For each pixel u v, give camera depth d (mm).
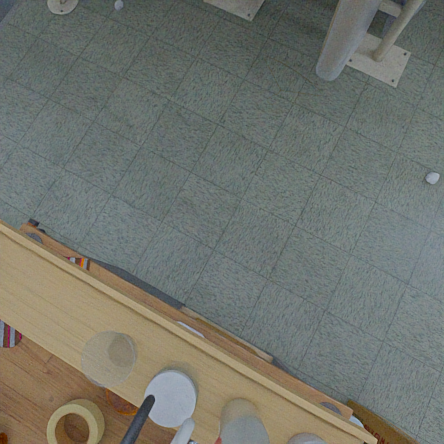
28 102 1955
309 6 2051
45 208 1822
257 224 1781
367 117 1892
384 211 1781
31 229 870
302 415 560
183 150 1874
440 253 1730
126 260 1756
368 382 1613
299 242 1757
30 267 620
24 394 789
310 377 1624
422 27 2006
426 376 1611
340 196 1803
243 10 2043
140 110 1928
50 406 782
